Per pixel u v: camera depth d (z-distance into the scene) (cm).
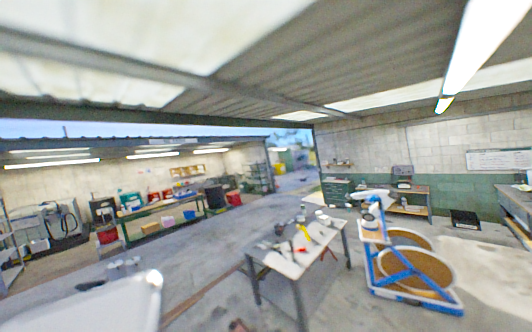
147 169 627.8
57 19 59.7
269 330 155.2
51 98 140.1
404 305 163.7
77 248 373.5
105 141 322.2
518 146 255.0
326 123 446.6
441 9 69.1
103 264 297.3
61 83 109.3
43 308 96.3
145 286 108.9
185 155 730.6
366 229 188.9
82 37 72.6
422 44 94.7
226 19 68.6
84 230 456.9
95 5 55.9
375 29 78.5
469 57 77.7
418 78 152.2
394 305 164.8
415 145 334.3
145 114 191.5
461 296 166.0
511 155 259.8
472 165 288.3
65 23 61.7
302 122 417.2
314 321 158.6
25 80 101.8
